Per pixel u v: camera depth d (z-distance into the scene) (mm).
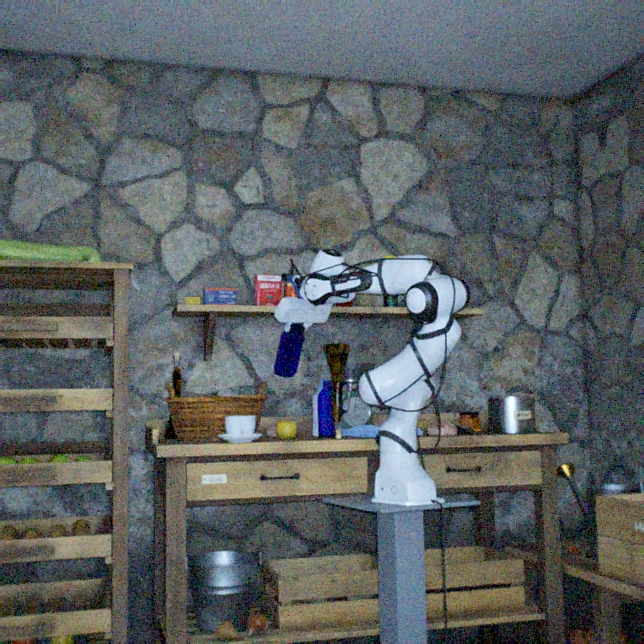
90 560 3046
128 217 3209
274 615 2810
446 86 3593
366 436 2901
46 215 3131
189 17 2911
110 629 2527
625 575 2622
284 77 3428
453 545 3417
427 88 3596
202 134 3319
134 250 3201
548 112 3739
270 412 3278
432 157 3571
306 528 3265
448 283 2373
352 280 2497
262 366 3285
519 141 3684
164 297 3213
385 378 2462
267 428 3235
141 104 3263
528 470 2905
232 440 2670
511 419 2967
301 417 3274
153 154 3257
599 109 3568
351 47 3182
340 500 2521
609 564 2704
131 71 3266
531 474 2907
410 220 3514
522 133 3694
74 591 2966
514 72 3454
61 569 3016
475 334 3535
